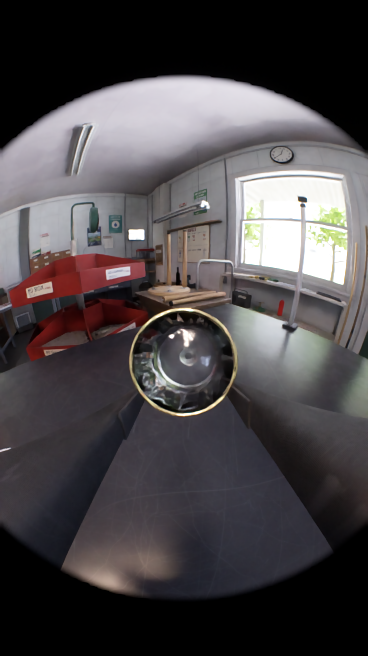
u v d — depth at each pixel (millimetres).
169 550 66
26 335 2152
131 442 208
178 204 2251
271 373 351
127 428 55
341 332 974
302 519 70
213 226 1920
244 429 227
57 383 304
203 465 178
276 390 300
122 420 52
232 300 1830
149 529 92
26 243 1692
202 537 84
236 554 53
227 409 268
